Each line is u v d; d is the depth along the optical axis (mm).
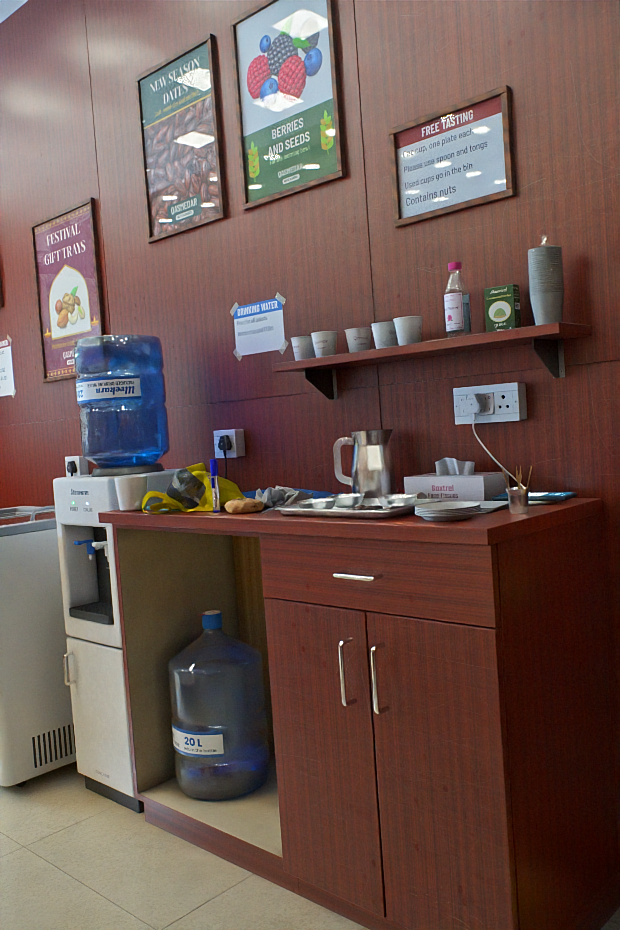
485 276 1898
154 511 2161
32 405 3393
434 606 1521
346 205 2164
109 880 2039
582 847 1661
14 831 2333
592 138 1701
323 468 2298
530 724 1515
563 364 1783
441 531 1475
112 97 2836
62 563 2532
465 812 1511
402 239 2050
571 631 1642
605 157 1685
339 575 1627
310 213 2253
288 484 2399
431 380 2028
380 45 2047
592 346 1737
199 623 2472
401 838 1623
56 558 2670
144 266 2790
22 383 3436
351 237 2161
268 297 2392
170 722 2388
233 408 2537
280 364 2169
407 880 1621
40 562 2629
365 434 2017
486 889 1493
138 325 2841
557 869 1581
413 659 1565
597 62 1681
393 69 2026
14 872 2109
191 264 2619
